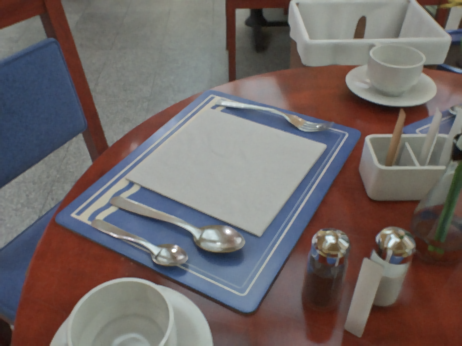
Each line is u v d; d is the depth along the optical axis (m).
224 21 2.977
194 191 0.568
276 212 0.539
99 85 2.338
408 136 0.574
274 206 0.545
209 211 0.540
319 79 0.804
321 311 0.443
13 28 2.938
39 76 0.859
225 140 0.651
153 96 2.244
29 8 0.825
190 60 2.544
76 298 0.459
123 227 0.527
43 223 0.910
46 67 0.869
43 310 0.449
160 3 3.254
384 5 1.647
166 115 0.720
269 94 0.766
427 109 0.723
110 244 0.508
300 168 0.600
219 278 0.470
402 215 0.542
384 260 0.404
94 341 0.394
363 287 0.376
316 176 0.593
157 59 2.560
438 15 2.111
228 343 0.419
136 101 2.210
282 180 0.581
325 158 0.622
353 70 0.789
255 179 0.584
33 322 0.439
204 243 0.503
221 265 0.483
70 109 0.940
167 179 0.586
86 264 0.492
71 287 0.469
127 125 2.049
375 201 0.562
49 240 0.520
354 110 0.724
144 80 2.372
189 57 2.574
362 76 0.782
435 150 0.588
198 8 3.167
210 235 0.514
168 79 2.377
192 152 0.630
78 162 1.846
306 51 1.389
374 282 0.367
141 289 0.398
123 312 0.410
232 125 0.680
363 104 0.737
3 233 1.549
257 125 0.679
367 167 0.562
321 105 0.737
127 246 0.505
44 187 1.730
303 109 0.728
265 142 0.646
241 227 0.520
